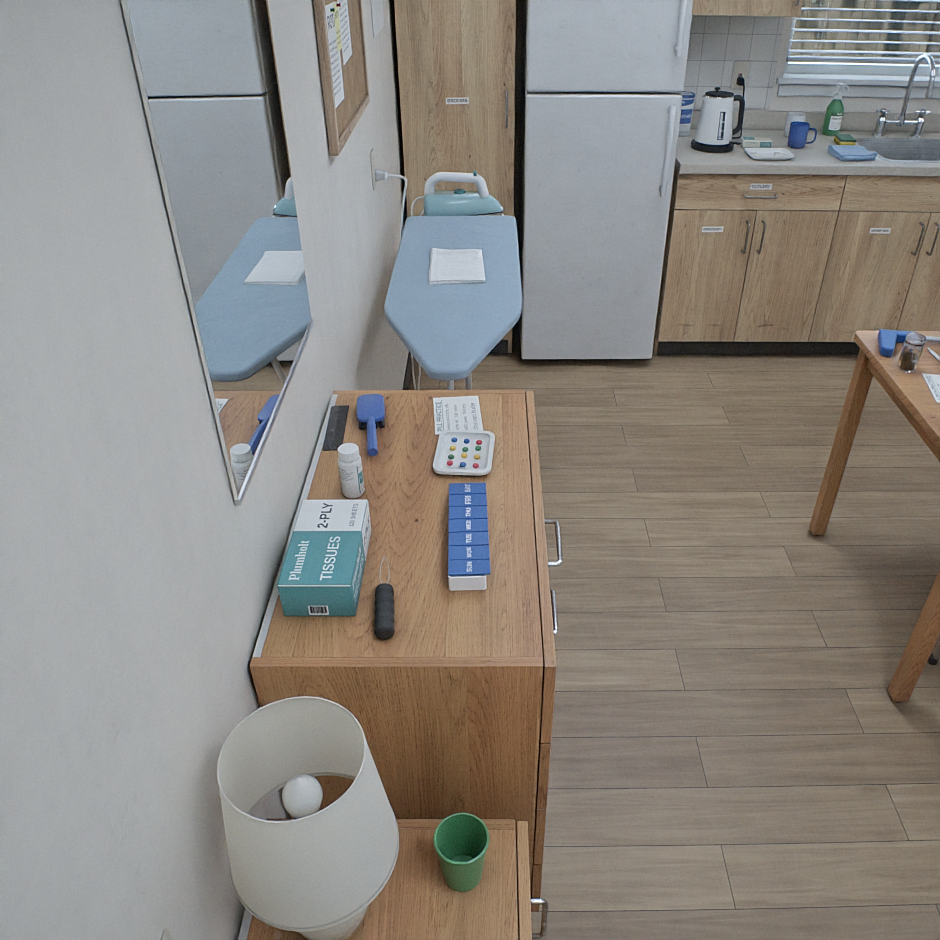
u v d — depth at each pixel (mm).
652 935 1719
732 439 3267
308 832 898
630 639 2407
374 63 2603
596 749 2101
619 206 3317
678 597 2547
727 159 3309
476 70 3088
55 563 691
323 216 1812
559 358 3729
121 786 811
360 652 1238
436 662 1221
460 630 1273
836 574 2625
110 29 786
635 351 3705
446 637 1262
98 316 769
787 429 3325
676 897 1785
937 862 1837
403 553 1420
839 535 2782
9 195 622
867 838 1889
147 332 881
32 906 646
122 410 821
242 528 1220
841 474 2620
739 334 3718
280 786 1139
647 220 3350
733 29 3500
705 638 2407
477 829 1198
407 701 1263
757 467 3109
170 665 941
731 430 3320
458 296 2253
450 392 1867
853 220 3402
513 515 1503
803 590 2567
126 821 820
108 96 784
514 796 1414
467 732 1308
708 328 3701
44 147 671
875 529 2806
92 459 758
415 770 1369
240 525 1210
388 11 2958
